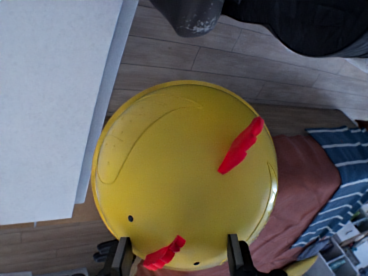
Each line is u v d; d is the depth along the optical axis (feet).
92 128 1.720
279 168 4.574
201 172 0.739
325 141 5.672
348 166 5.486
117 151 0.787
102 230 6.795
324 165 5.193
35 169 1.587
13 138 1.399
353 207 6.703
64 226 6.118
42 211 1.832
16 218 1.772
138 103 0.852
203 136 0.771
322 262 11.140
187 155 0.744
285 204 4.710
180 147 0.749
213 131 0.786
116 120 0.866
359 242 13.270
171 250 0.678
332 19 1.387
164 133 0.766
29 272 6.690
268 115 5.807
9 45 1.109
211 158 0.754
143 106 0.829
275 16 1.860
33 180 1.632
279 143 4.984
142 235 0.728
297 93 6.402
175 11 2.160
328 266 10.945
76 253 7.013
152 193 0.721
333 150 5.583
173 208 0.704
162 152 0.745
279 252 6.565
